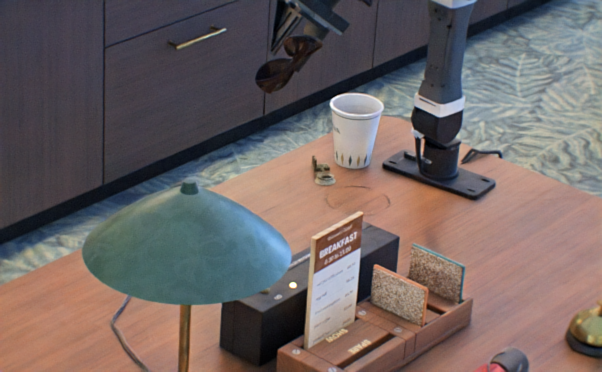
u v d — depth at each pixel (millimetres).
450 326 2552
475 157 3094
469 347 2539
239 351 2478
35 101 4307
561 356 2532
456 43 2866
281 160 3041
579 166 5096
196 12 4659
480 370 2404
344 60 5264
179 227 2101
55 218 4629
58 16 4267
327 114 5318
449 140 2953
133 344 2497
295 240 2791
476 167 3059
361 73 5497
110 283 2092
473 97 5488
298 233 2812
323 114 5316
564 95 5539
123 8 4435
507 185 3004
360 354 2438
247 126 5135
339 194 2940
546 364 2511
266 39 4933
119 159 4624
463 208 2920
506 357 2434
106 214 4681
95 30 4384
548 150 5180
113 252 2114
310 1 2600
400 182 2992
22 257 4456
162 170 4902
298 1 2602
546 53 5835
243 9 4807
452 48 2866
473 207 2925
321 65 5181
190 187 2125
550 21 6091
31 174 4386
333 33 5172
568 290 2700
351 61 5294
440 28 2860
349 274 2453
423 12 5506
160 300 2065
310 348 2431
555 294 2687
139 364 2449
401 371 2473
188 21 4646
